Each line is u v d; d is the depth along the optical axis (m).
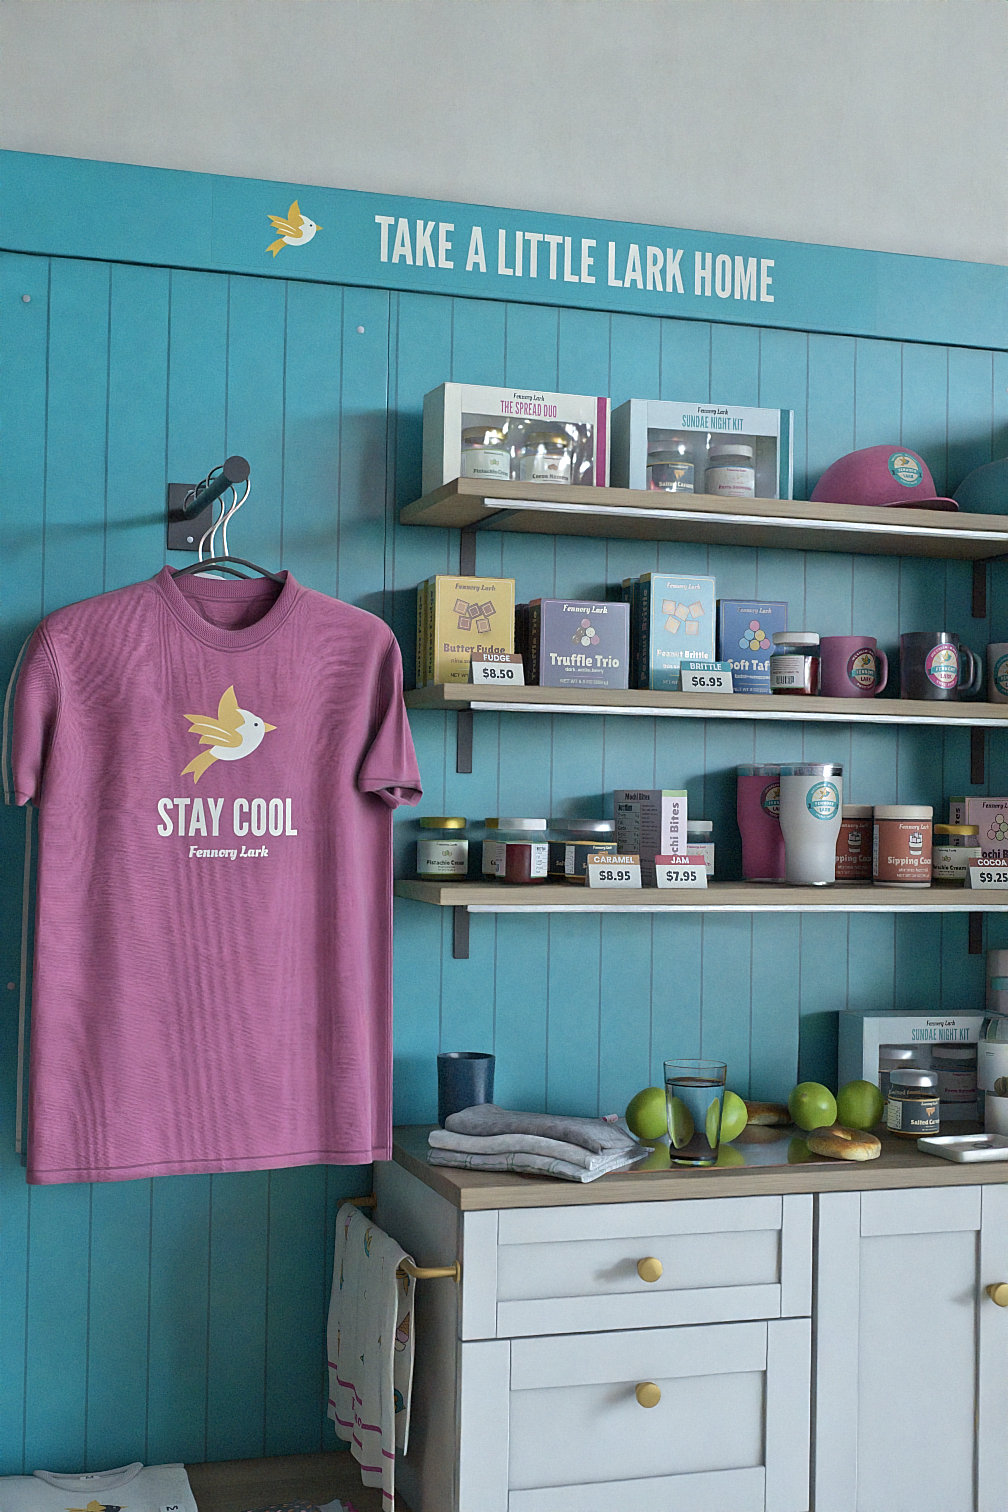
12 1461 2.455
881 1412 2.372
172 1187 2.523
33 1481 2.367
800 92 2.860
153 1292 2.513
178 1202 2.525
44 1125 2.154
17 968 2.467
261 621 2.245
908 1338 2.385
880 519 2.538
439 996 2.638
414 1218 2.398
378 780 2.290
